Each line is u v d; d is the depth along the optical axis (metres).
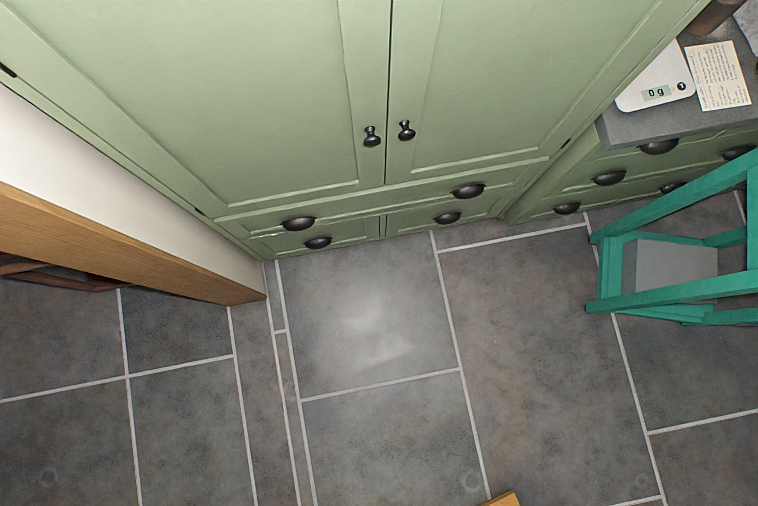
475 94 0.826
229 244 1.465
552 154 1.204
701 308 1.706
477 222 1.911
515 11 0.622
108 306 1.850
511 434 1.774
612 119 1.012
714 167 1.514
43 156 0.636
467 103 0.854
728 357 1.824
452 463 1.757
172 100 0.668
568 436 1.774
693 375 1.813
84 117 0.653
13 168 0.574
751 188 1.058
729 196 1.932
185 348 1.824
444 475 1.750
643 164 1.344
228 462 1.755
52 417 1.780
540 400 1.795
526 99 0.884
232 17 0.534
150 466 1.752
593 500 1.737
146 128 0.727
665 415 1.788
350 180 1.127
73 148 0.711
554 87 0.859
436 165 1.139
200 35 0.552
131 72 0.593
